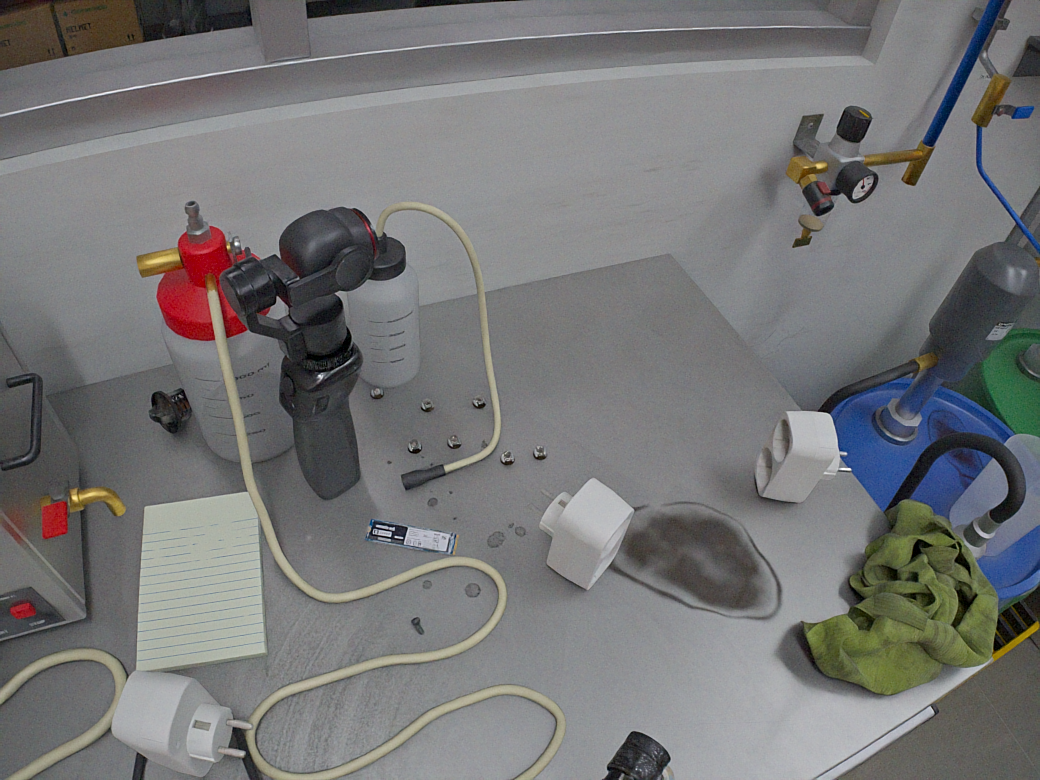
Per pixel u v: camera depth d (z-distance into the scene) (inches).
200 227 19.18
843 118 30.20
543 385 28.92
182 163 22.16
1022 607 57.63
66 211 21.47
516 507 24.96
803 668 21.76
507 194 28.99
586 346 30.65
